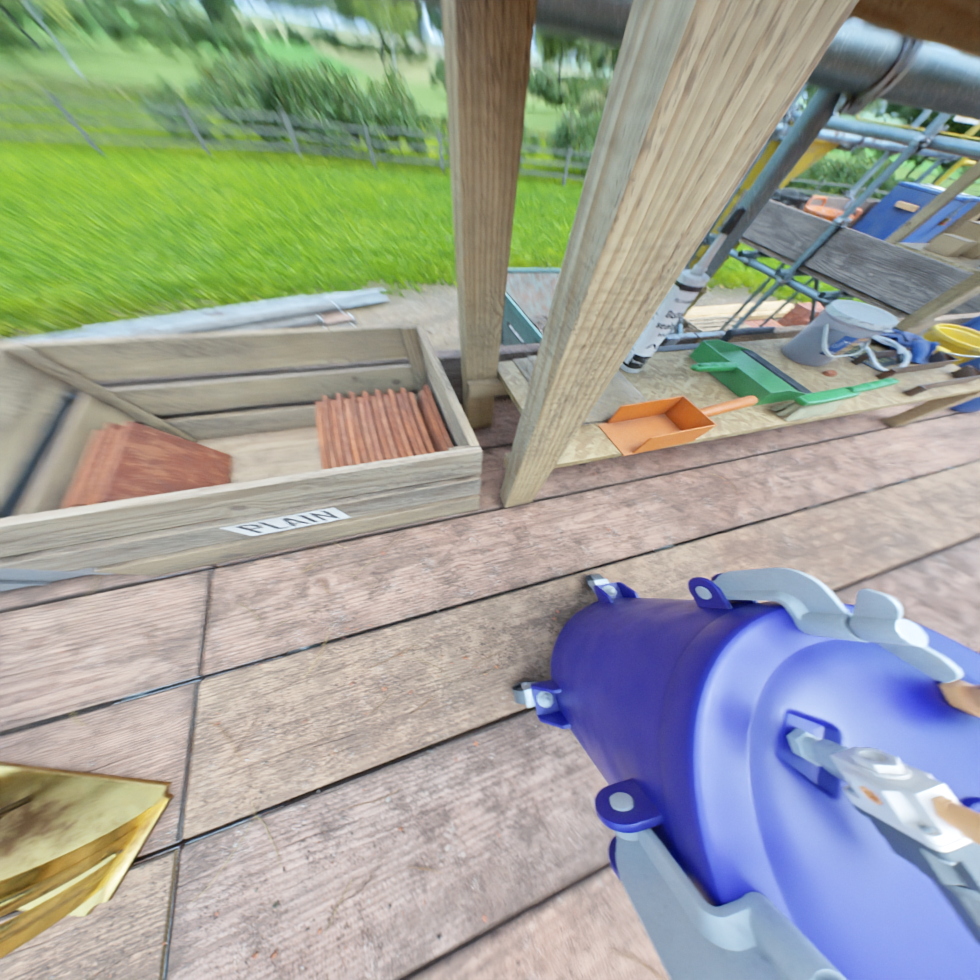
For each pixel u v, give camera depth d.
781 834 0.144
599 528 0.649
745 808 0.152
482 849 0.370
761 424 0.585
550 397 0.282
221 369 0.512
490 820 0.384
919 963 0.122
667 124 0.118
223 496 0.318
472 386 0.596
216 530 0.396
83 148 9.079
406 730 0.426
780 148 0.490
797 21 0.101
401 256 6.963
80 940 0.307
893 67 0.378
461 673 0.472
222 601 0.497
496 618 0.524
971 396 0.819
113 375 0.474
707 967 0.118
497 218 0.348
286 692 0.437
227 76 9.442
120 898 0.324
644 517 0.677
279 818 0.368
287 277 5.756
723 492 0.744
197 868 0.340
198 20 31.669
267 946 0.316
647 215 0.148
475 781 0.404
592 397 0.302
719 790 0.154
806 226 1.840
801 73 0.114
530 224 9.328
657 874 0.156
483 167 0.302
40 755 0.378
